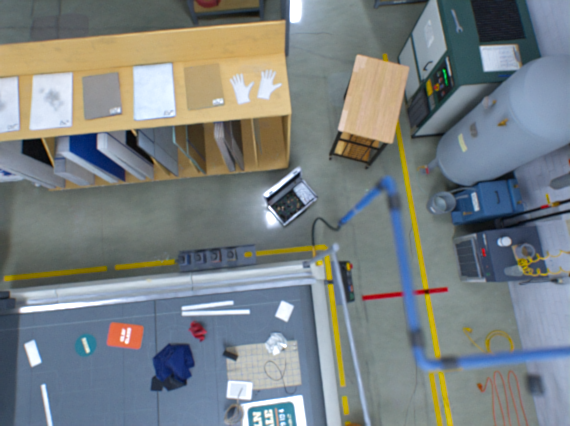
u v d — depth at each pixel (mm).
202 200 3824
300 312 2787
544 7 2869
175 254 3711
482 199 3196
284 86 2815
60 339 2749
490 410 3418
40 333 2757
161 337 2751
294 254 3710
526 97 2304
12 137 2733
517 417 3402
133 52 2695
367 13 4271
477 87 2906
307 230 3760
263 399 2664
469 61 2877
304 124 3994
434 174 3879
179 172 3760
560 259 2954
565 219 2865
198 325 2726
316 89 4077
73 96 2799
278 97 2796
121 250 3720
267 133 3845
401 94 3224
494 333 3556
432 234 3750
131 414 2645
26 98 2796
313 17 4261
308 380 2690
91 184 3735
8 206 3812
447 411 3416
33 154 3302
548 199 2695
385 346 3533
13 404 2659
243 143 3823
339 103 4043
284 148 3812
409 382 3468
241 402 2660
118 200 3824
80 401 2663
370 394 3447
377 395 3445
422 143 3949
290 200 3781
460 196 3434
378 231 3757
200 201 3822
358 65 3282
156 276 2911
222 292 2823
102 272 3676
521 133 2428
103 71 2841
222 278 2887
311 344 2740
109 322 2773
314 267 2879
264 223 3775
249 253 3712
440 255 3707
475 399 3437
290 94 4065
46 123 2743
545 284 3146
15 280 3660
